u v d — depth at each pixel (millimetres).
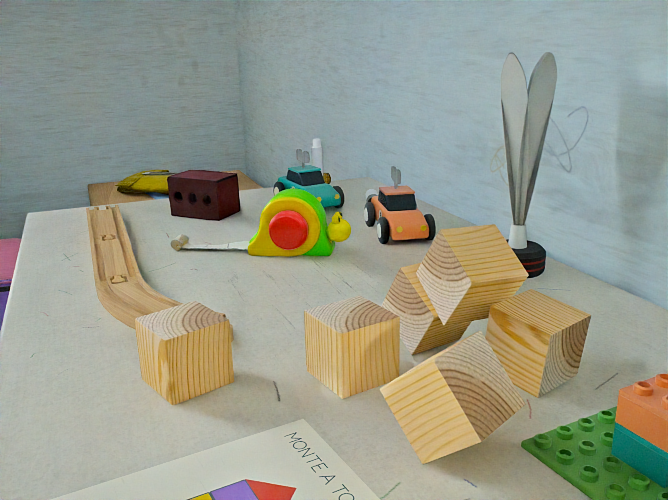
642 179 562
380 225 707
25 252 722
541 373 402
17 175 1733
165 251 712
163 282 621
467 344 345
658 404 319
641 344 474
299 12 1318
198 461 355
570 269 625
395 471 344
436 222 792
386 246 708
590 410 394
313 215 662
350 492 328
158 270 654
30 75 1677
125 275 608
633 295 560
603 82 589
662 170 542
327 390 425
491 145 763
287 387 430
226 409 406
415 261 659
